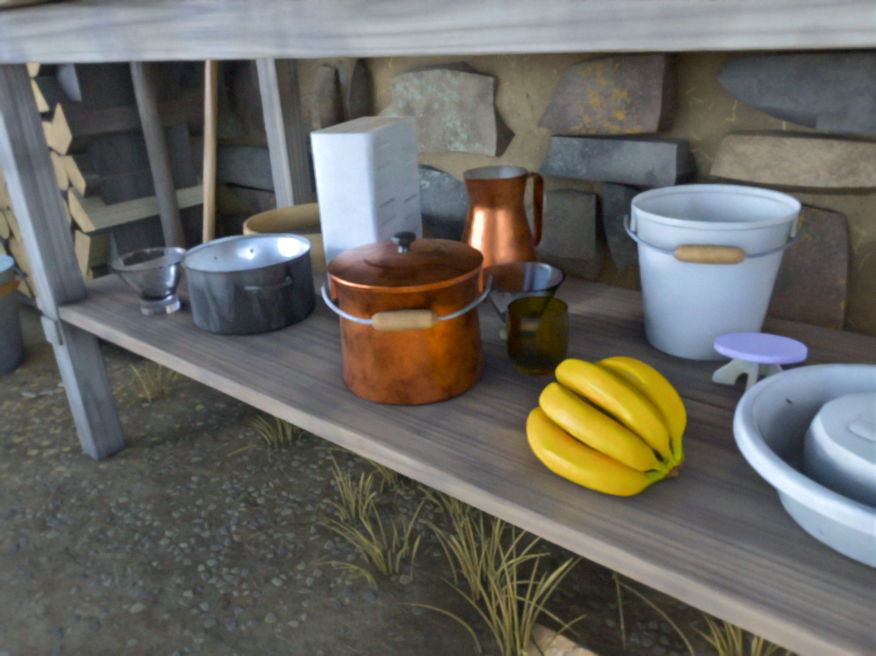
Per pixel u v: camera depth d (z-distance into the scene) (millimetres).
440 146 1497
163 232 1778
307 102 1735
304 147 1592
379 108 1593
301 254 1100
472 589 973
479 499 706
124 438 1447
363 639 942
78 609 1019
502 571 1044
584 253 1326
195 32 766
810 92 1003
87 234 1670
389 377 850
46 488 1299
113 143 1638
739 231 839
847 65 990
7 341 1747
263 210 1908
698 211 1017
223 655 930
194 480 1298
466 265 848
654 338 969
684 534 627
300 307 1120
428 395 856
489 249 1115
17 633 983
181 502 1239
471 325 871
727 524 636
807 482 562
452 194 1516
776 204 943
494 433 795
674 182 1170
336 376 945
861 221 1059
